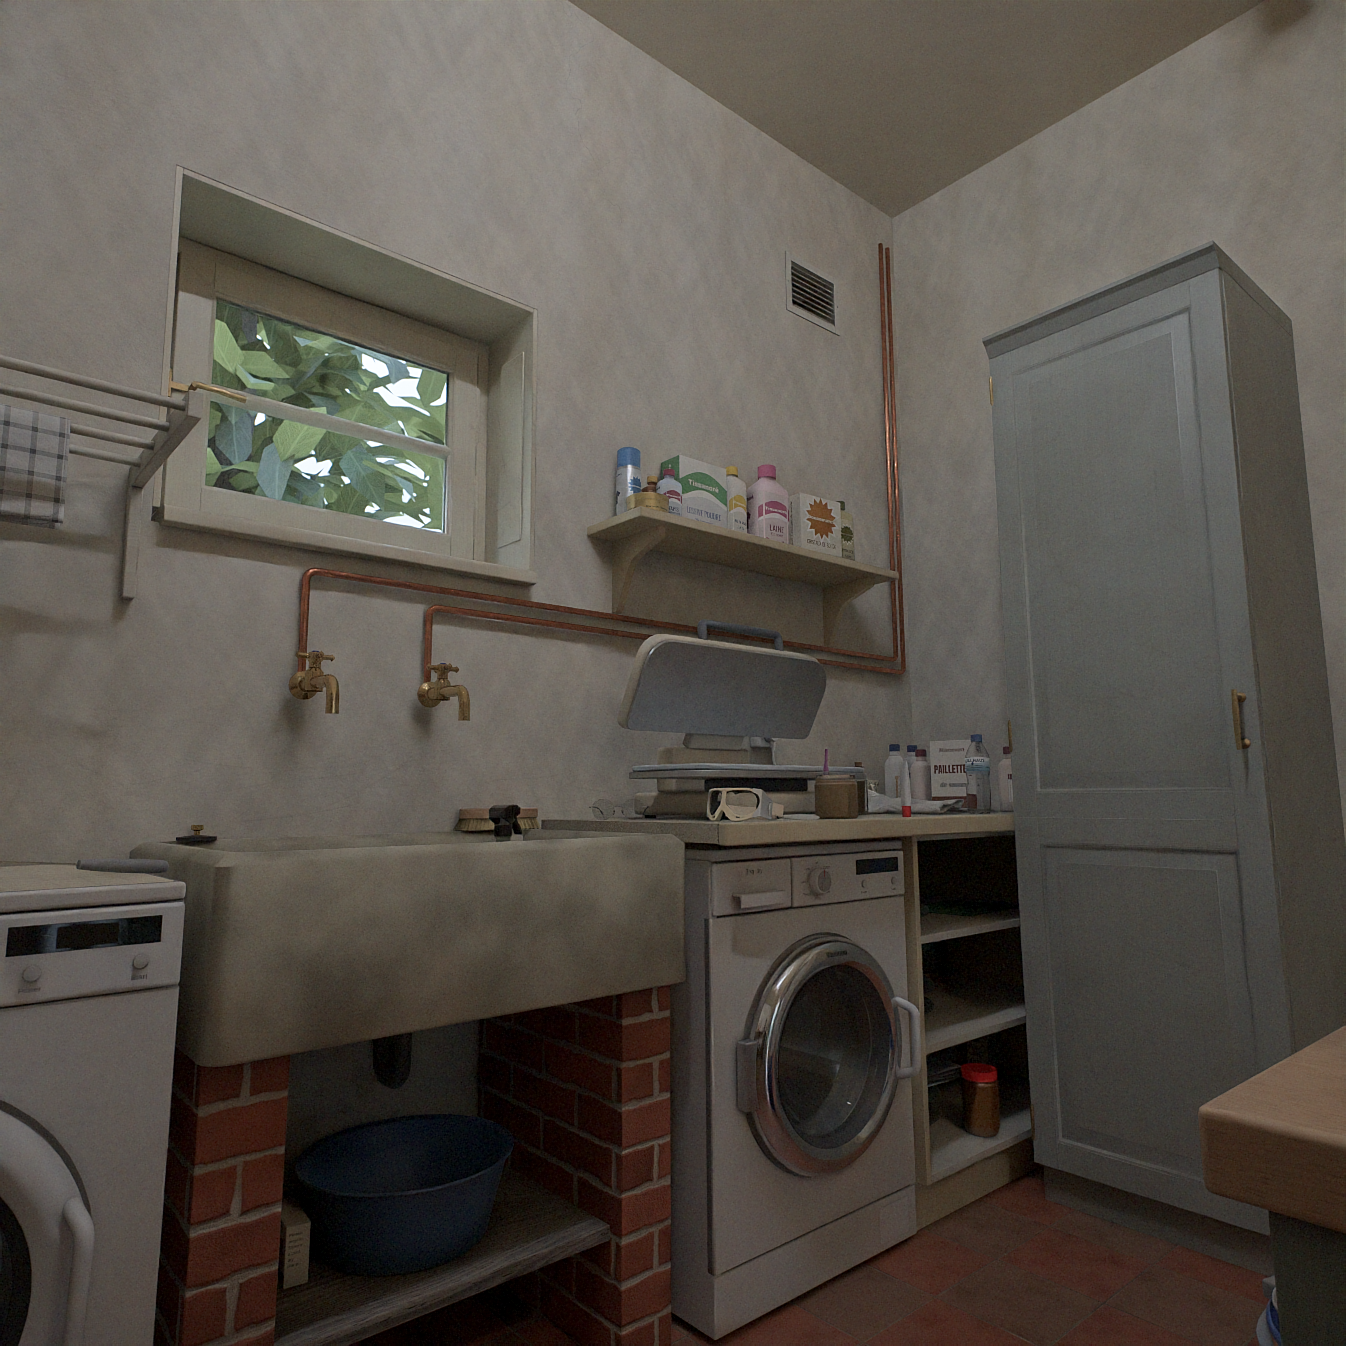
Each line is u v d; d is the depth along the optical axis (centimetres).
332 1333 127.0
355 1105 178.5
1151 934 201.7
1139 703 207.8
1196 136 258.2
